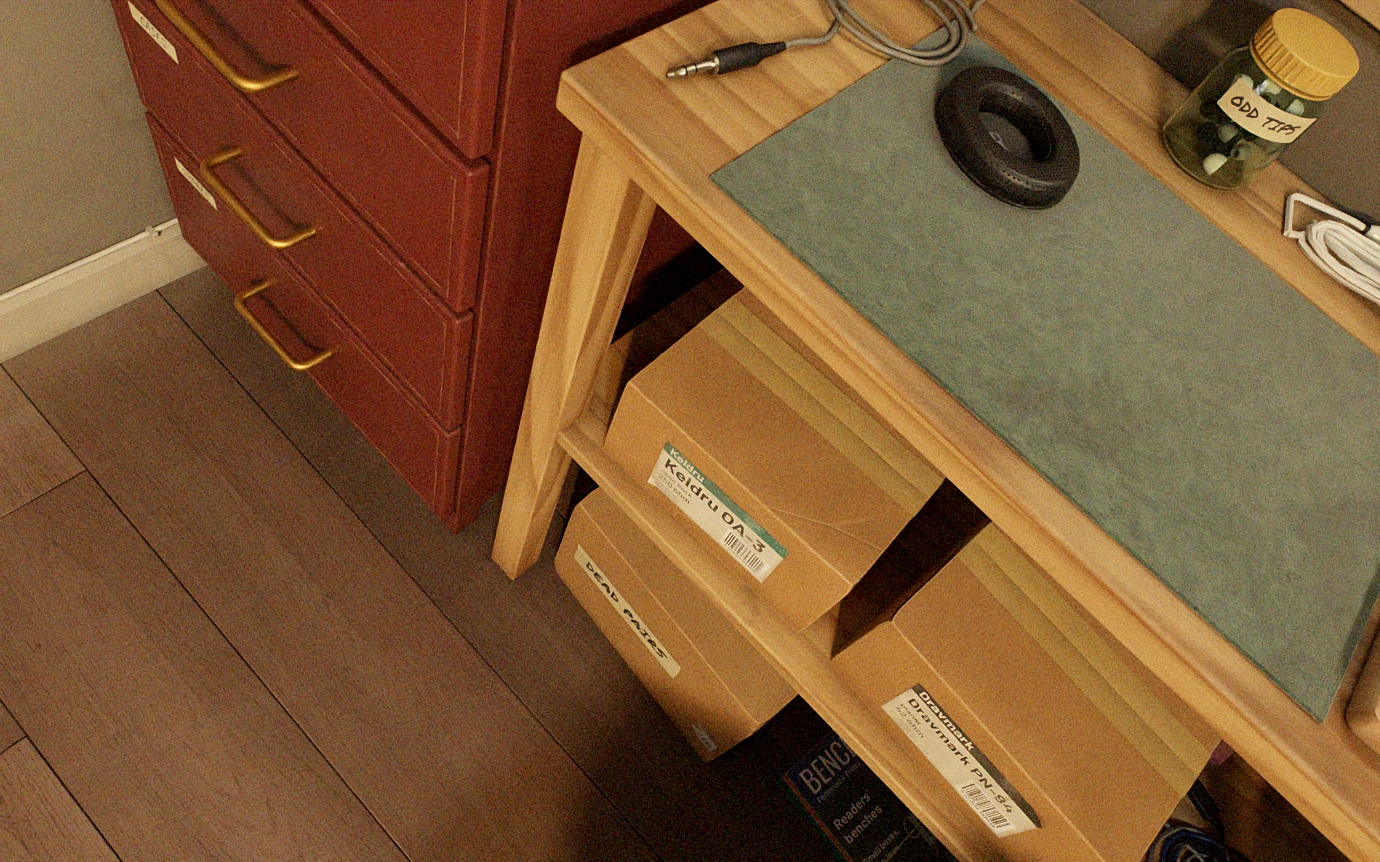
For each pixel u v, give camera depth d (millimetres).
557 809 1031
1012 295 518
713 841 1057
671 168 500
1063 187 546
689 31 559
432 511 1061
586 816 1035
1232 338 549
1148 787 681
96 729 953
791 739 1137
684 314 923
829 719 770
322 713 1015
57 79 911
